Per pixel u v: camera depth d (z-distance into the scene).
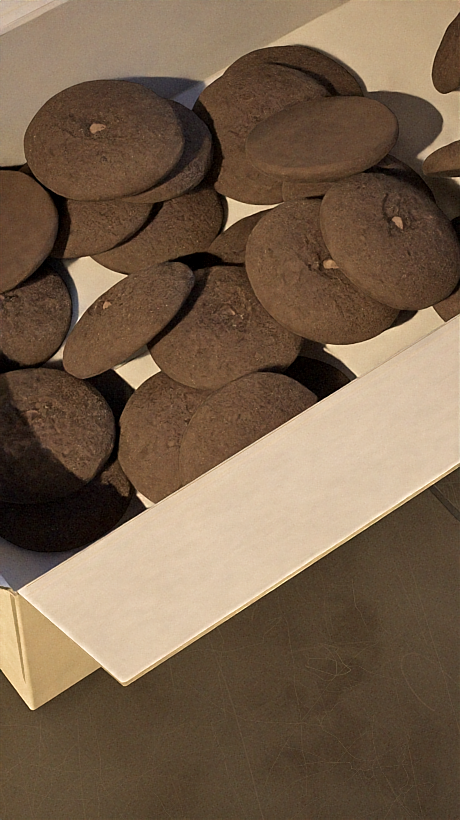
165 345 0.889
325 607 0.868
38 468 0.861
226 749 0.832
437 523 0.891
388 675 0.851
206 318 0.892
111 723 0.837
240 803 0.820
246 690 0.846
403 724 0.840
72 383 0.890
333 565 0.879
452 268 0.907
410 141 1.003
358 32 1.042
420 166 0.995
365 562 0.880
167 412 0.881
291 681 0.849
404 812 0.819
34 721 0.837
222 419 0.850
